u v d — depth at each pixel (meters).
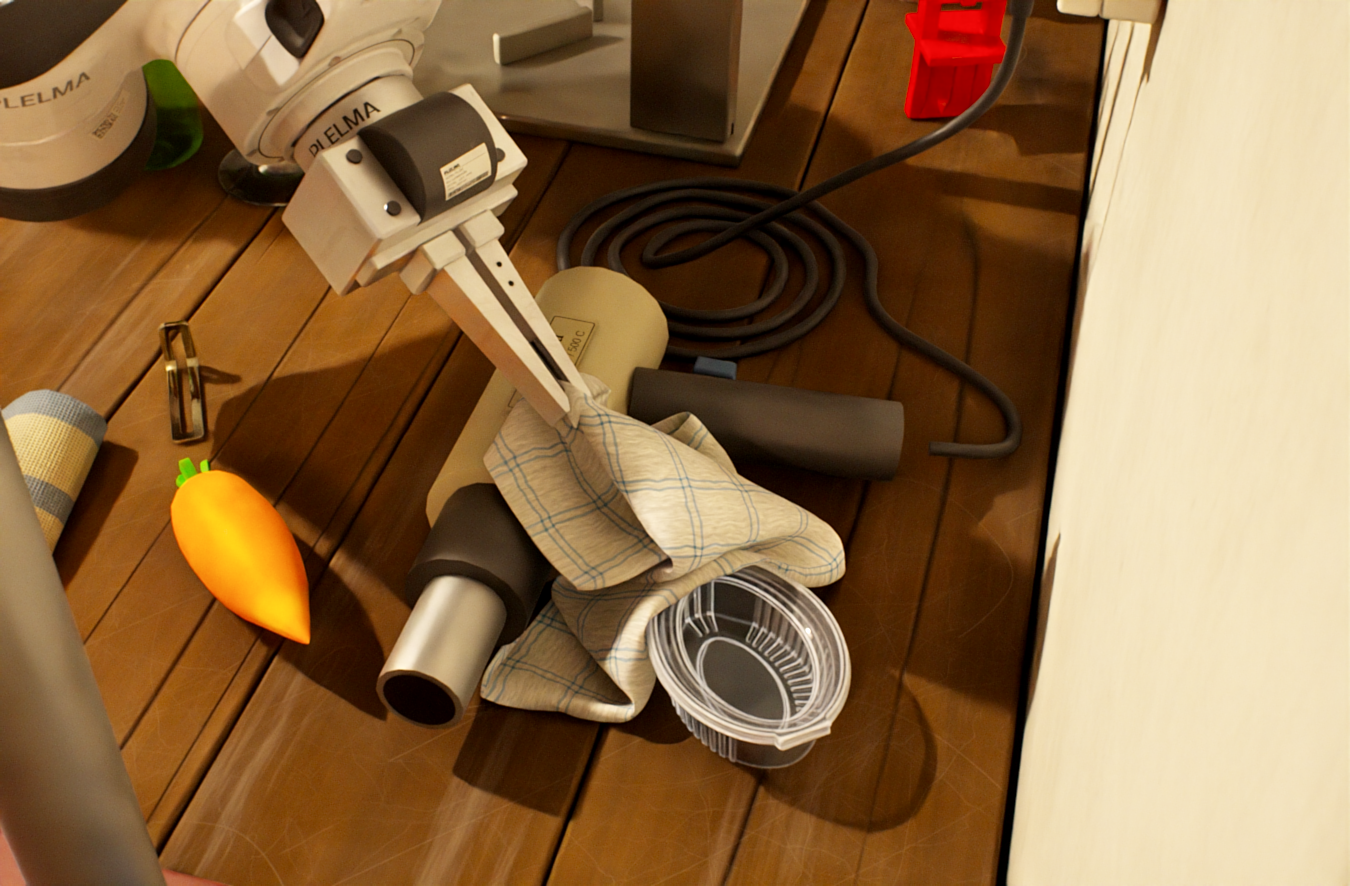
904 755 0.629
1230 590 0.279
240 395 0.776
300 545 0.703
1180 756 0.296
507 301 0.640
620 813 0.605
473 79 0.983
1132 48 0.817
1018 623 0.681
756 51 1.019
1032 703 0.635
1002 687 0.655
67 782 0.350
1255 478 0.277
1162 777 0.310
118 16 0.596
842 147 0.959
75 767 0.349
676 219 0.898
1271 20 0.363
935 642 0.672
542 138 0.957
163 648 0.658
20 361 0.790
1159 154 0.562
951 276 0.865
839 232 0.888
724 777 0.618
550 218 0.895
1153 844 0.306
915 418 0.778
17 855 0.369
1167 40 0.621
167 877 0.563
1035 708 0.618
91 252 0.859
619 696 0.641
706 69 0.907
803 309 0.836
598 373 0.700
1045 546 0.729
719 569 0.646
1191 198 0.447
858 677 0.657
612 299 0.734
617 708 0.632
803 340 0.821
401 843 0.592
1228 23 0.441
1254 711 0.242
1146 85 0.680
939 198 0.921
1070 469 0.675
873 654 0.666
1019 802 0.607
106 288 0.836
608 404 0.697
